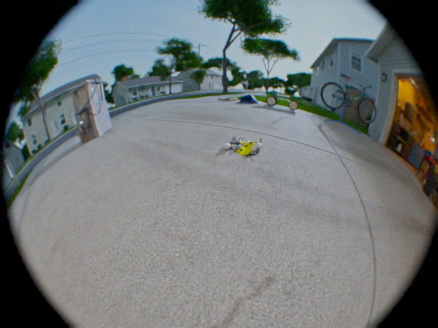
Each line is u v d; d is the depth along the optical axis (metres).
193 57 12.956
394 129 1.066
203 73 15.664
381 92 1.087
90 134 1.156
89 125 1.083
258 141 0.826
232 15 3.546
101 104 1.139
